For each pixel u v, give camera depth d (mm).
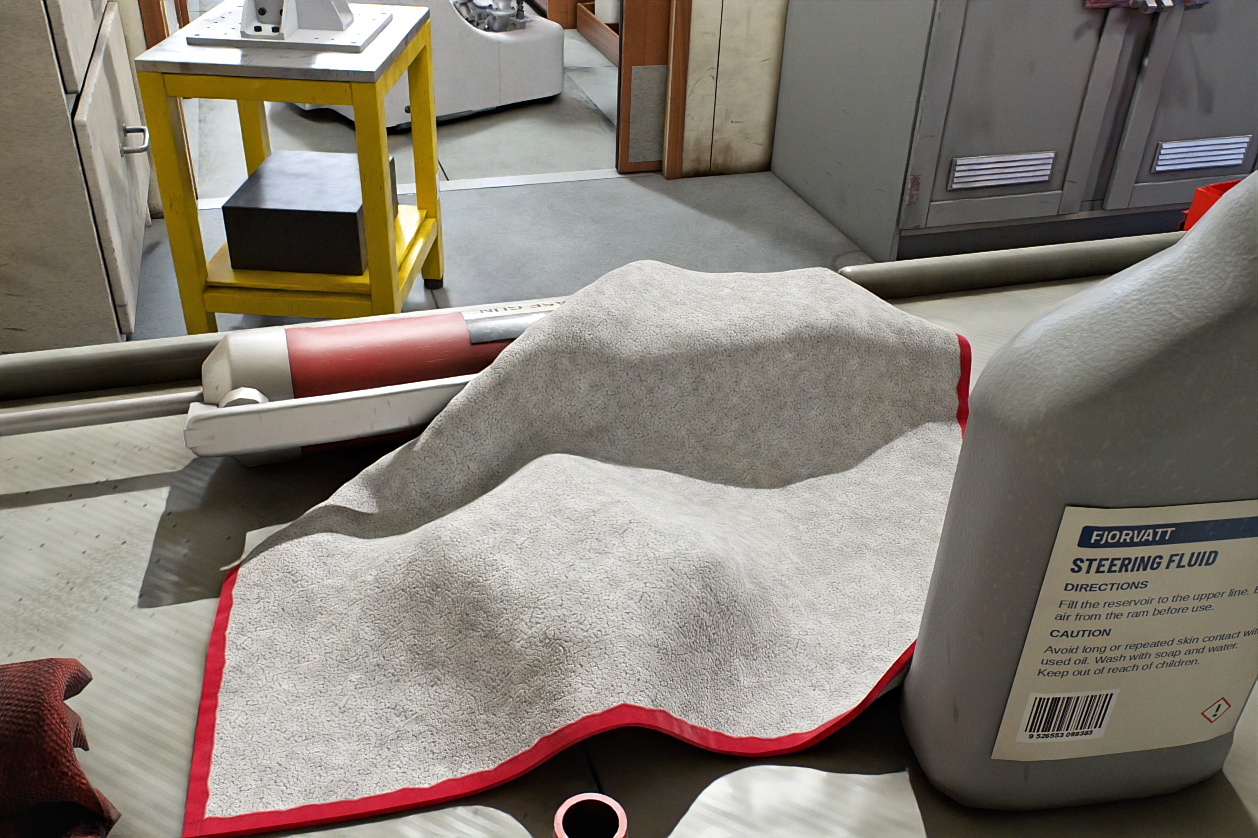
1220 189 1788
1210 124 2184
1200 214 1780
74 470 494
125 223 1692
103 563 443
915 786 365
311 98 1505
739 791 361
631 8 2344
